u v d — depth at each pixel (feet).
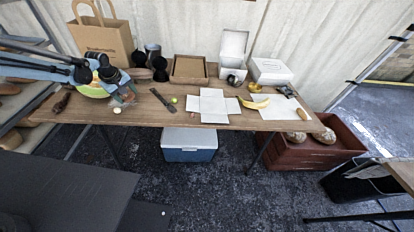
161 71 2.553
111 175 1.421
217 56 3.684
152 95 2.357
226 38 2.972
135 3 2.840
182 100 2.351
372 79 9.146
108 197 1.293
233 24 3.161
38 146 2.885
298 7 2.914
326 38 3.406
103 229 1.142
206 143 3.538
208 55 3.653
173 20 3.019
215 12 2.991
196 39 3.352
